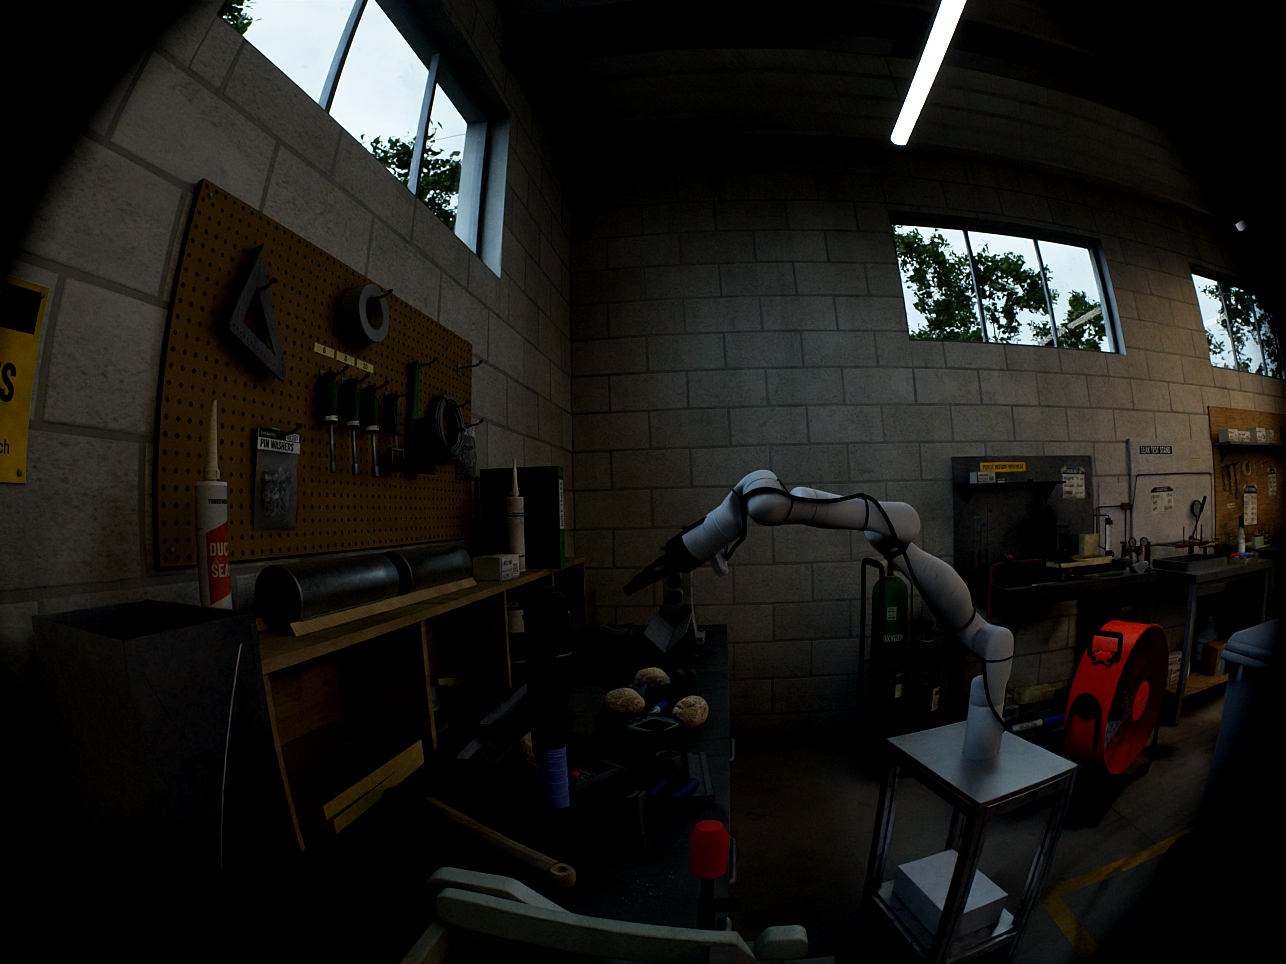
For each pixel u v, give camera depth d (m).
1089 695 1.708
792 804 2.331
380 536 1.299
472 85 1.916
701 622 3.102
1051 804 1.028
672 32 1.862
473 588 1.373
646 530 3.154
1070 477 2.786
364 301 1.129
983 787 1.042
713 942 0.354
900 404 2.977
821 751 2.901
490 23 1.823
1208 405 2.604
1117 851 1.279
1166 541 2.642
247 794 0.474
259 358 0.843
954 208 2.931
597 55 2.013
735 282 3.114
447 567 1.288
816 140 2.997
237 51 0.656
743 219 3.113
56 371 0.465
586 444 3.208
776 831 2.105
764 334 3.087
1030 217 2.847
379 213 1.272
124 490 0.604
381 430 1.314
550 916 0.377
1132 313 2.726
